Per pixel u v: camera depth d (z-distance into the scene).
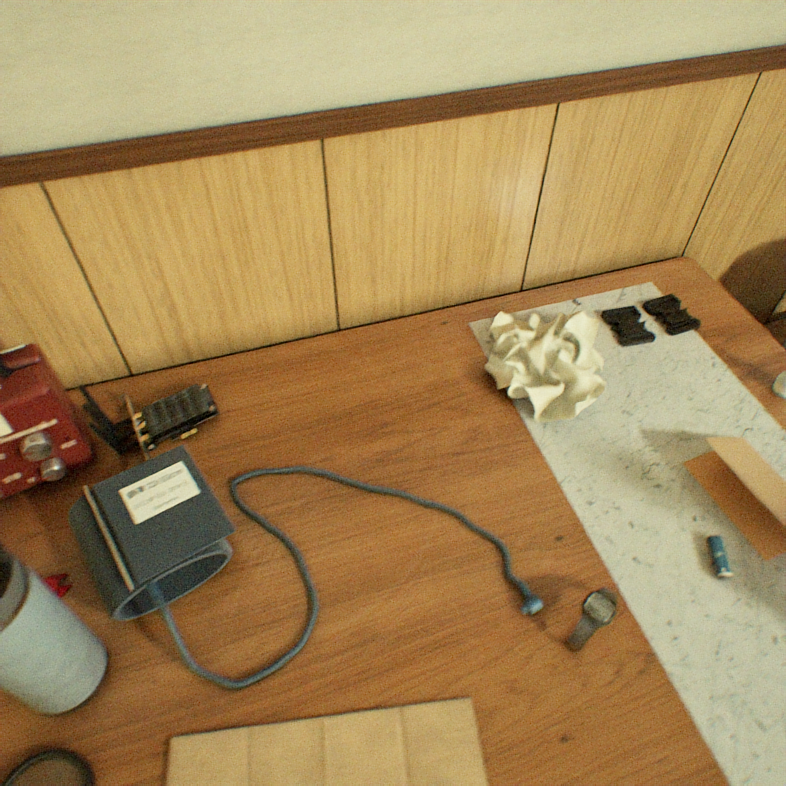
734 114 0.937
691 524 0.775
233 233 0.822
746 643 0.682
